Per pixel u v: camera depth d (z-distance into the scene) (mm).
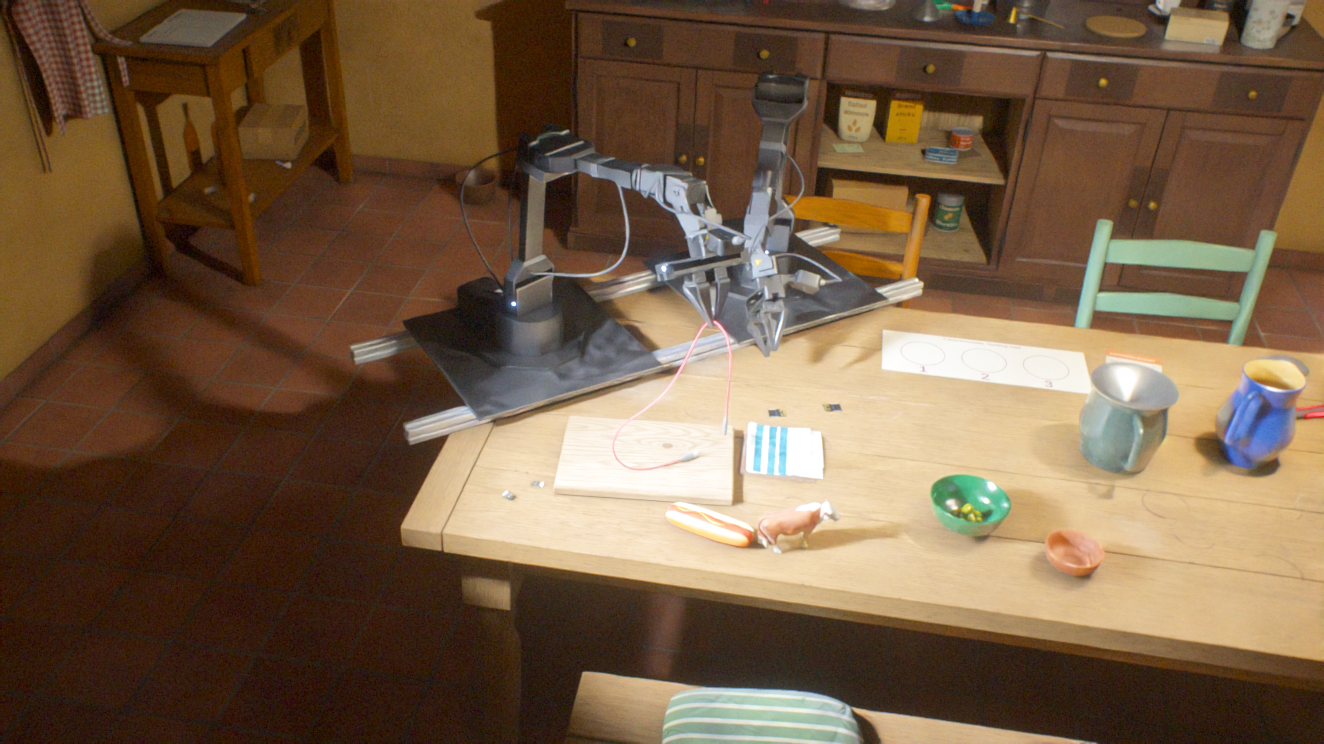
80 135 3681
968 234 4353
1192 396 2347
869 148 4198
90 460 3289
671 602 2909
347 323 3916
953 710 2662
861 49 3807
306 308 3985
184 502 3157
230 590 2896
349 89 4700
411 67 4606
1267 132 3739
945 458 2155
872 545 1955
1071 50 3684
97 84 3528
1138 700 2706
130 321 3882
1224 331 4055
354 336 3852
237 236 3990
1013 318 4083
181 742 2526
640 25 3886
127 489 3193
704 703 1997
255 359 3724
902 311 2581
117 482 3215
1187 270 4028
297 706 2612
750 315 2328
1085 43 3670
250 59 3832
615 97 4034
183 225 4318
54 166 3578
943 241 4301
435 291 4106
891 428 2225
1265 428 2091
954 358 2429
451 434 2166
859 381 2352
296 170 4349
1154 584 1902
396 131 4764
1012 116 4133
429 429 2138
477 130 4702
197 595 2879
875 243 4271
